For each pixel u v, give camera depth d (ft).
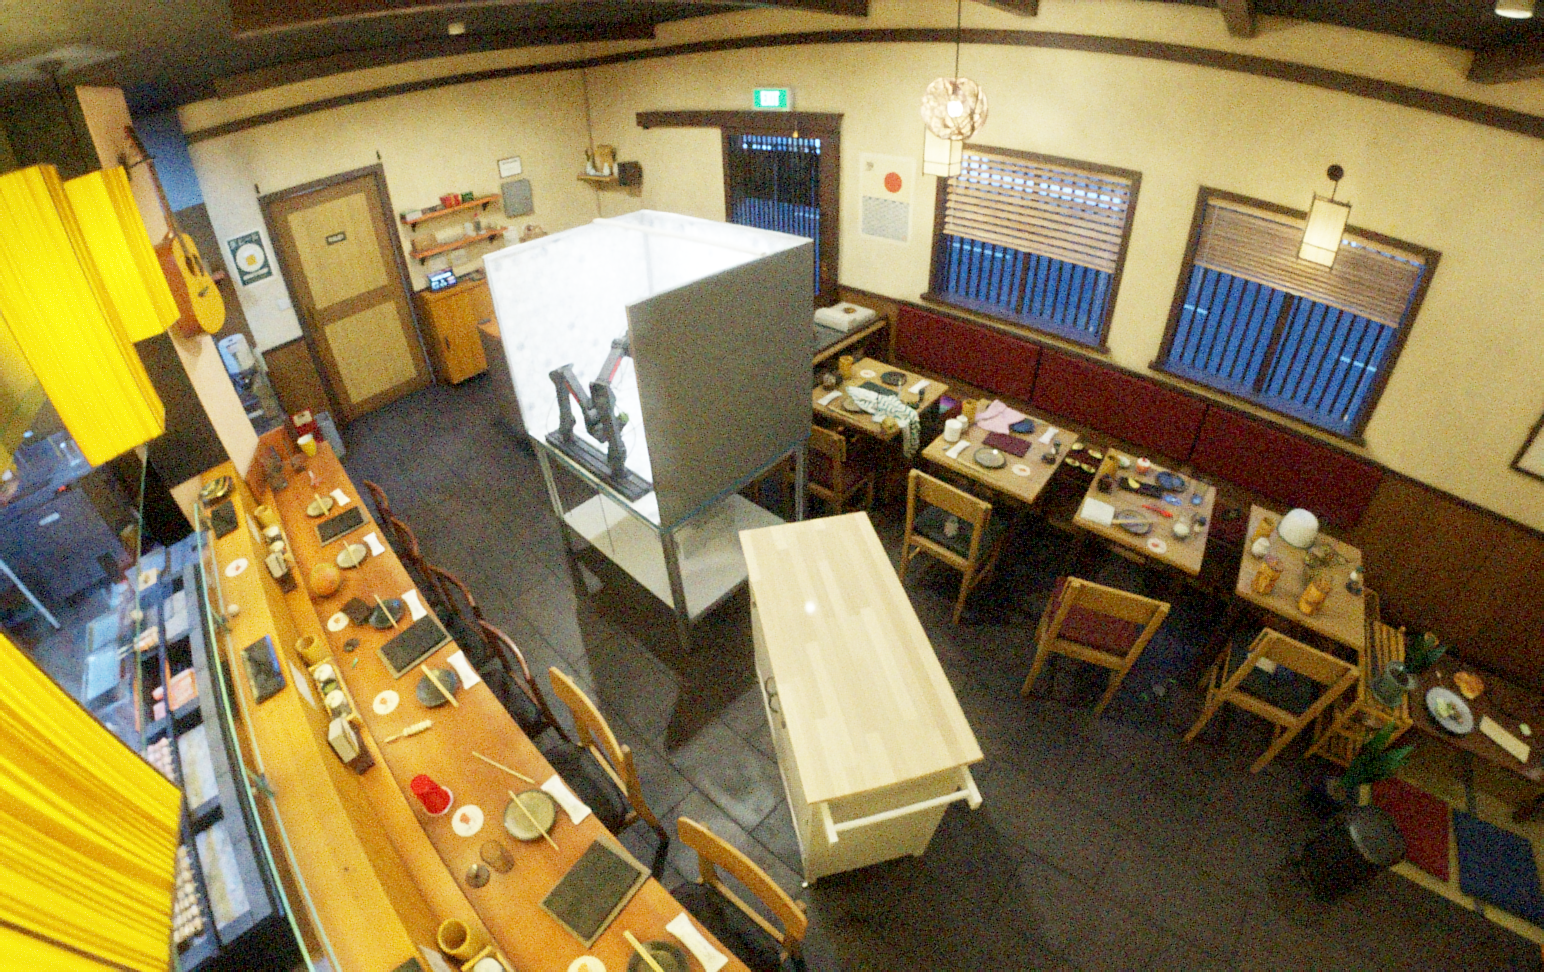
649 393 6.562
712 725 8.114
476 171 15.570
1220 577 8.818
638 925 3.982
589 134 17.831
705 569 9.717
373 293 14.833
